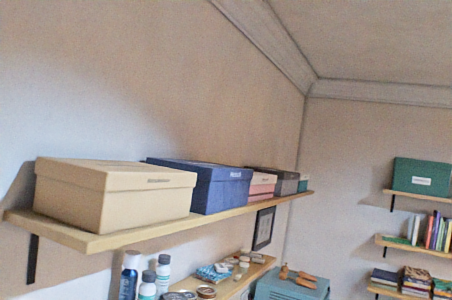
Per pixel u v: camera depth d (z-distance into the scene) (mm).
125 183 643
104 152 889
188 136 1258
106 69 859
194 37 1209
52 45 708
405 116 2503
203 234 1463
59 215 645
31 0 647
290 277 2106
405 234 2438
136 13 928
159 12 1017
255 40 1684
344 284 2581
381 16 1438
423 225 2394
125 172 640
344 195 2638
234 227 1771
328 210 2678
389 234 2483
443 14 1307
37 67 683
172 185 789
